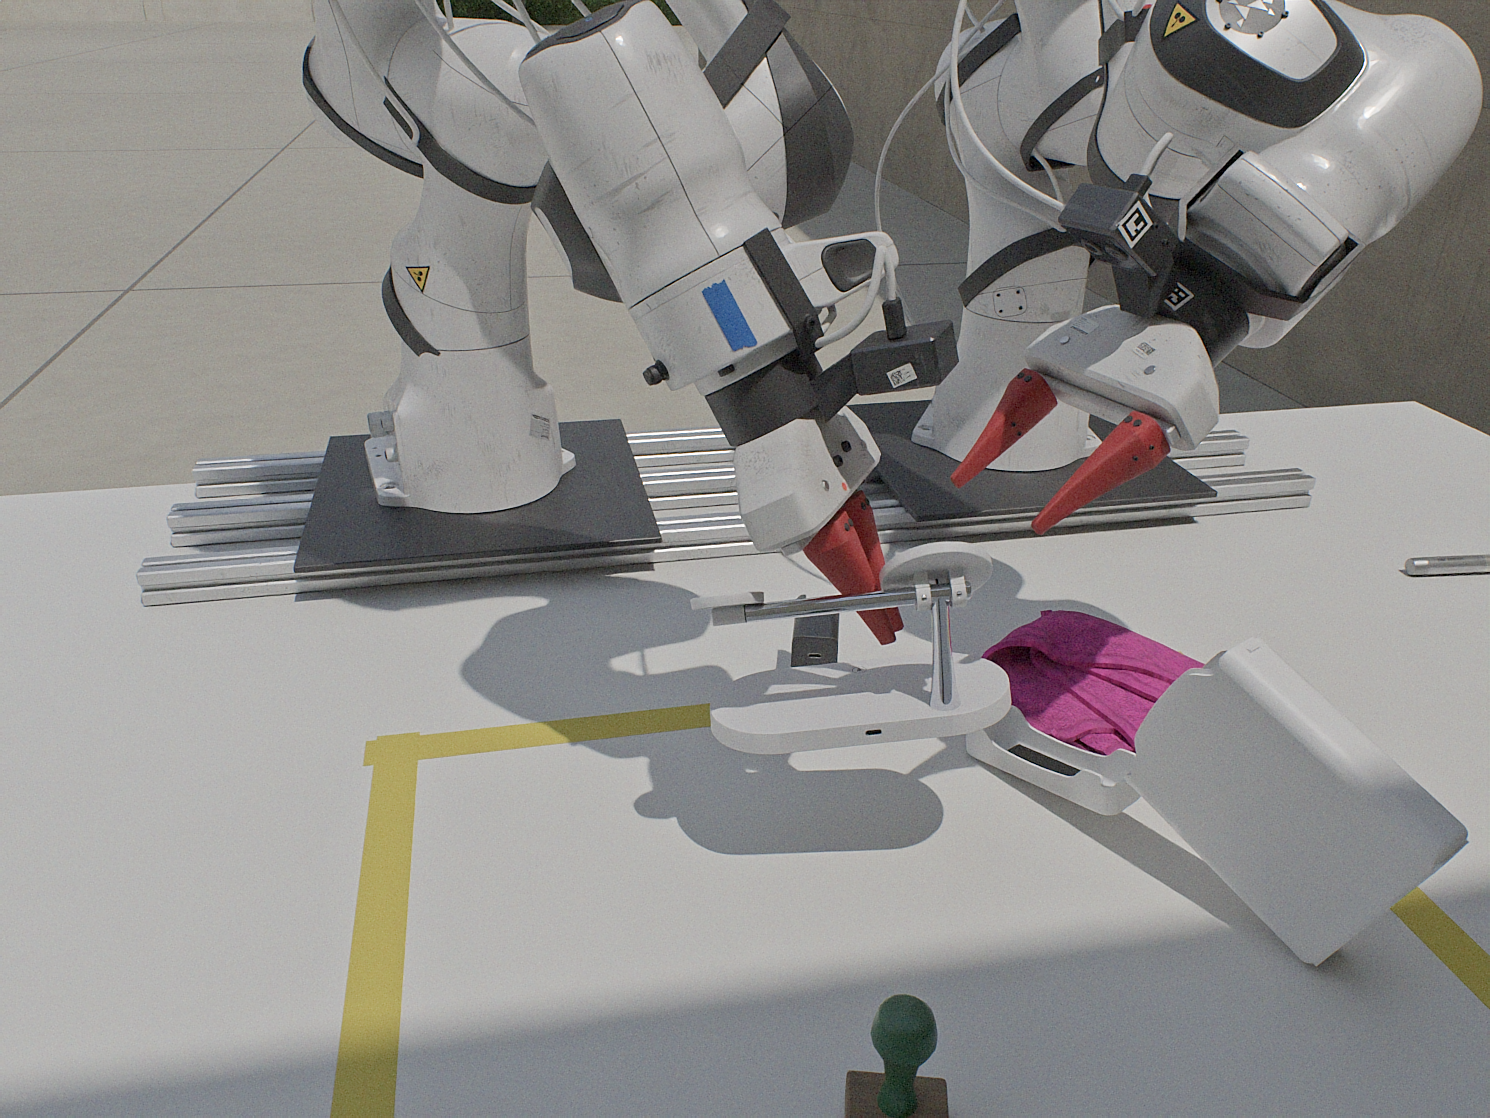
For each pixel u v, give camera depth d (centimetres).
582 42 53.1
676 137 53.7
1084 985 59.8
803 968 60.6
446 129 86.4
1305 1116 53.1
